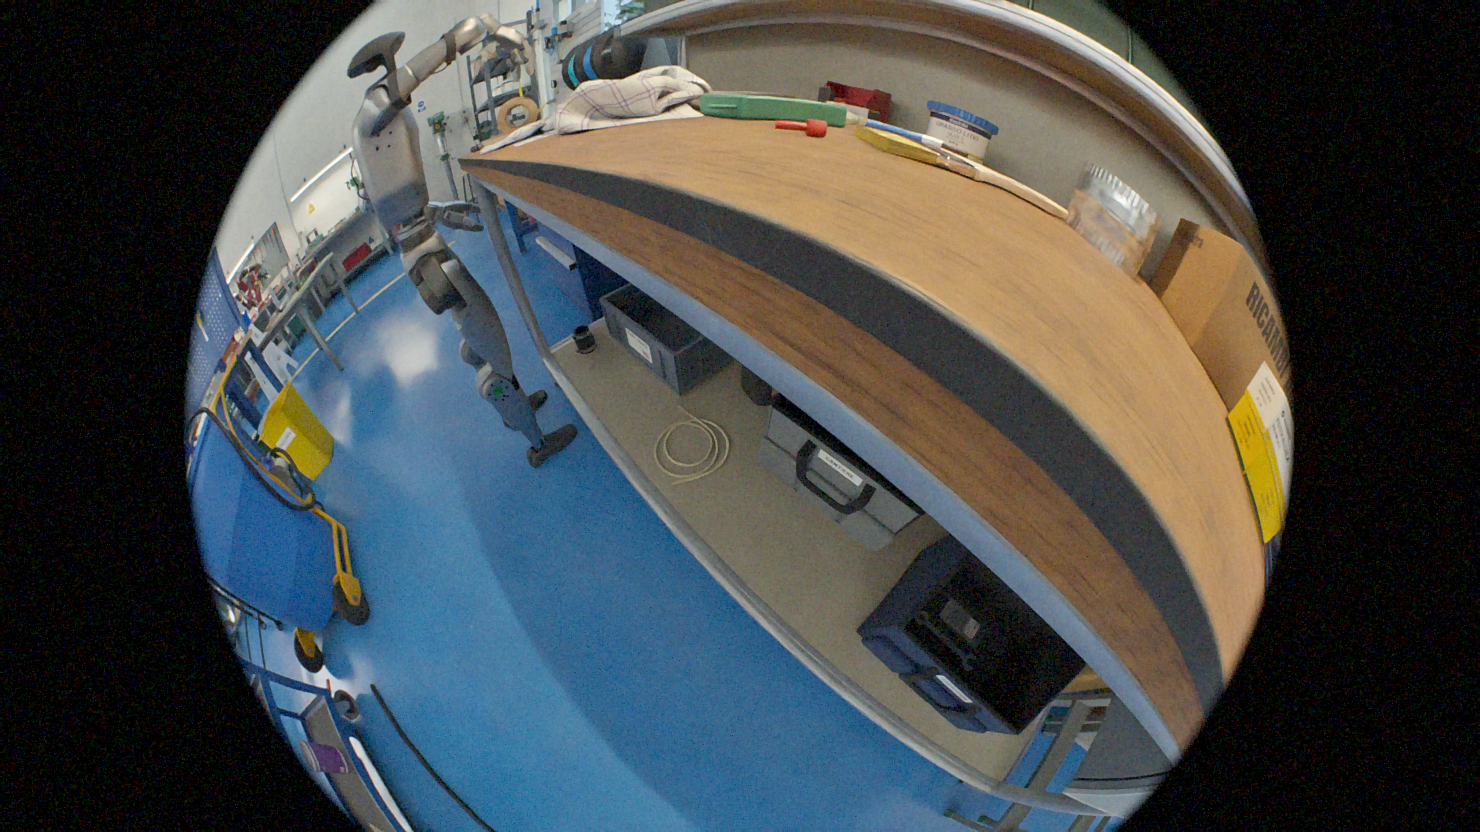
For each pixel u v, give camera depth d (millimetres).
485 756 430
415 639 587
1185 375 57
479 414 1110
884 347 59
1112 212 122
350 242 2116
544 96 1459
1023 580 78
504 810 321
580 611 756
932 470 66
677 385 933
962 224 76
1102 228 141
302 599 306
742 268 75
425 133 2090
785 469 758
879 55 369
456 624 660
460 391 1176
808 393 117
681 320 1168
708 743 577
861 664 581
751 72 576
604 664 680
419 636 598
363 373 1247
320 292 1990
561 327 1413
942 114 280
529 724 538
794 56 479
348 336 1512
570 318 1452
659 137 138
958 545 510
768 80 570
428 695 489
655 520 927
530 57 332
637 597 796
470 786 336
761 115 213
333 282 2084
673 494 808
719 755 557
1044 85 192
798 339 76
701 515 780
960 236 68
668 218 79
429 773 289
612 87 196
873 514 647
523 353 1311
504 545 834
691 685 669
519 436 1063
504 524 873
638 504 952
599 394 980
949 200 94
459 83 1876
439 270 457
